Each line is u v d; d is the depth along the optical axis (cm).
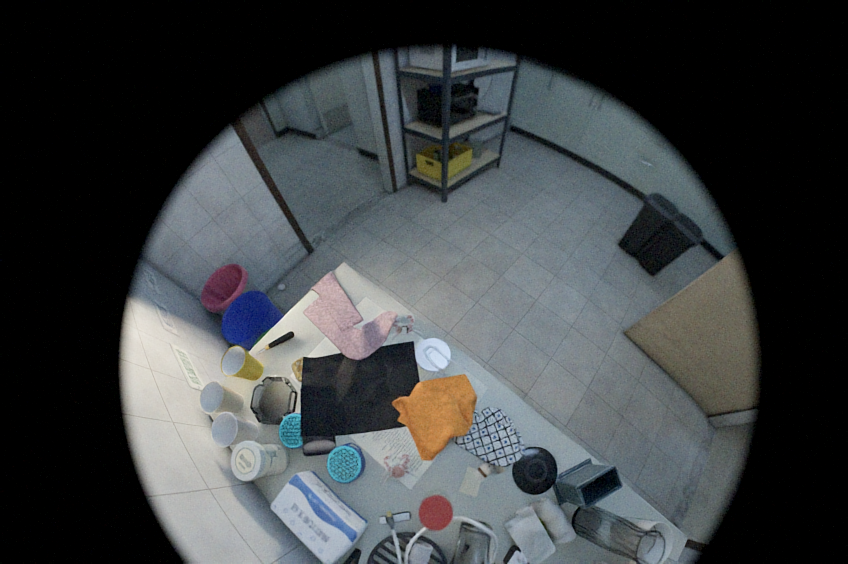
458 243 171.8
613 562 44.1
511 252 170.1
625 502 48.6
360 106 162.7
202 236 98.8
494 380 58.2
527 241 174.4
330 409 54.4
